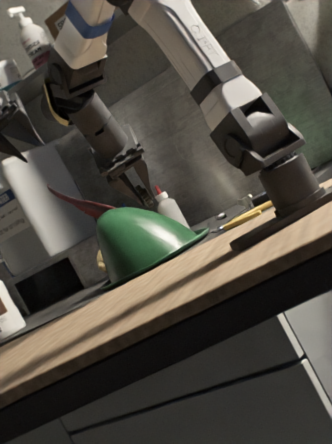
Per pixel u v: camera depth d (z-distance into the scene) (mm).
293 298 856
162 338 896
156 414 1622
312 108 1858
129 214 1669
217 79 1064
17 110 1537
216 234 1608
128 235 1641
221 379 1511
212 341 884
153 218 1666
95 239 2055
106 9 1205
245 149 1045
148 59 2051
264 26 1853
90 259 2026
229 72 1074
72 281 2264
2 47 2275
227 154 1076
